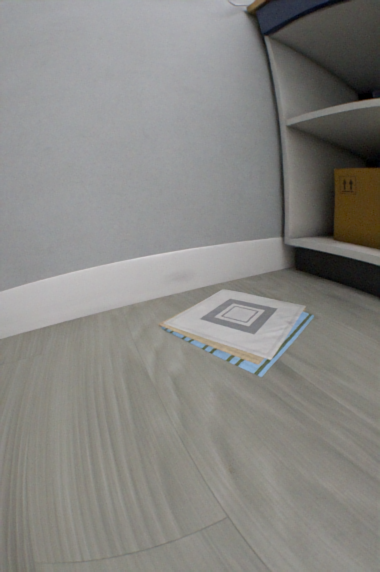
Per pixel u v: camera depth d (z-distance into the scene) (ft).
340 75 1.423
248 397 0.713
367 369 0.736
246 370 0.843
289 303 1.361
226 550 0.277
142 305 1.516
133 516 0.356
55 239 1.191
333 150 1.809
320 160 1.769
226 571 0.228
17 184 0.951
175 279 1.643
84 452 0.518
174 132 1.274
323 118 1.191
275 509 0.357
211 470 0.479
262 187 1.736
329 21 0.579
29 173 0.965
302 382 0.743
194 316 1.277
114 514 0.354
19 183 0.955
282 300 1.427
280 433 0.563
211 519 0.353
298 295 1.484
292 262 2.155
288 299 1.434
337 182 1.549
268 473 0.452
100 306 1.449
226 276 1.841
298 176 1.710
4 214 0.972
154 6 0.663
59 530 0.278
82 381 0.818
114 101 1.015
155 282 1.580
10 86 0.613
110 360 0.952
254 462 0.488
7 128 0.761
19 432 0.540
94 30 0.645
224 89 1.269
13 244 1.063
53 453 0.495
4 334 1.165
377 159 1.931
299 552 0.241
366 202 1.379
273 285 1.700
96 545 0.267
